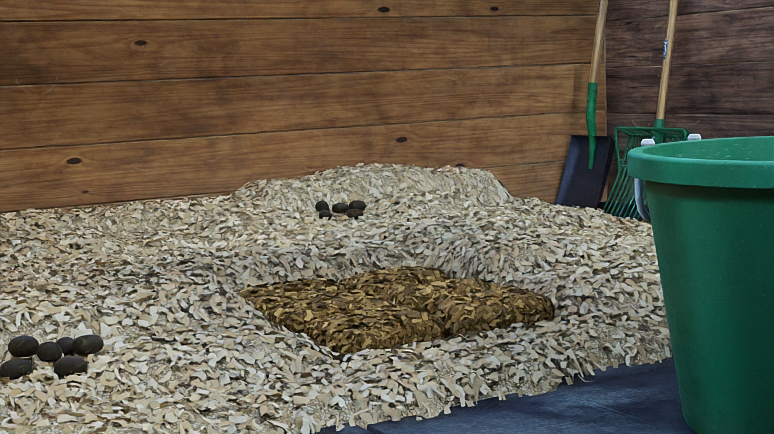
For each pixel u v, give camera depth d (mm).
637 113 4531
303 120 3955
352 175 3769
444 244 2800
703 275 1575
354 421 1820
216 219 3347
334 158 4030
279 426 1759
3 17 3414
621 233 2952
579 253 2686
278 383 1863
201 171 3778
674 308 1669
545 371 1979
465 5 4259
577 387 1969
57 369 1866
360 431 1774
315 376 1949
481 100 4333
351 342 2099
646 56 4423
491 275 2586
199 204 3547
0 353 2001
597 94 4624
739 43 4020
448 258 2765
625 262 2624
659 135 4091
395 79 4131
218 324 2180
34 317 2085
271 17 3861
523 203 3896
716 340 1584
